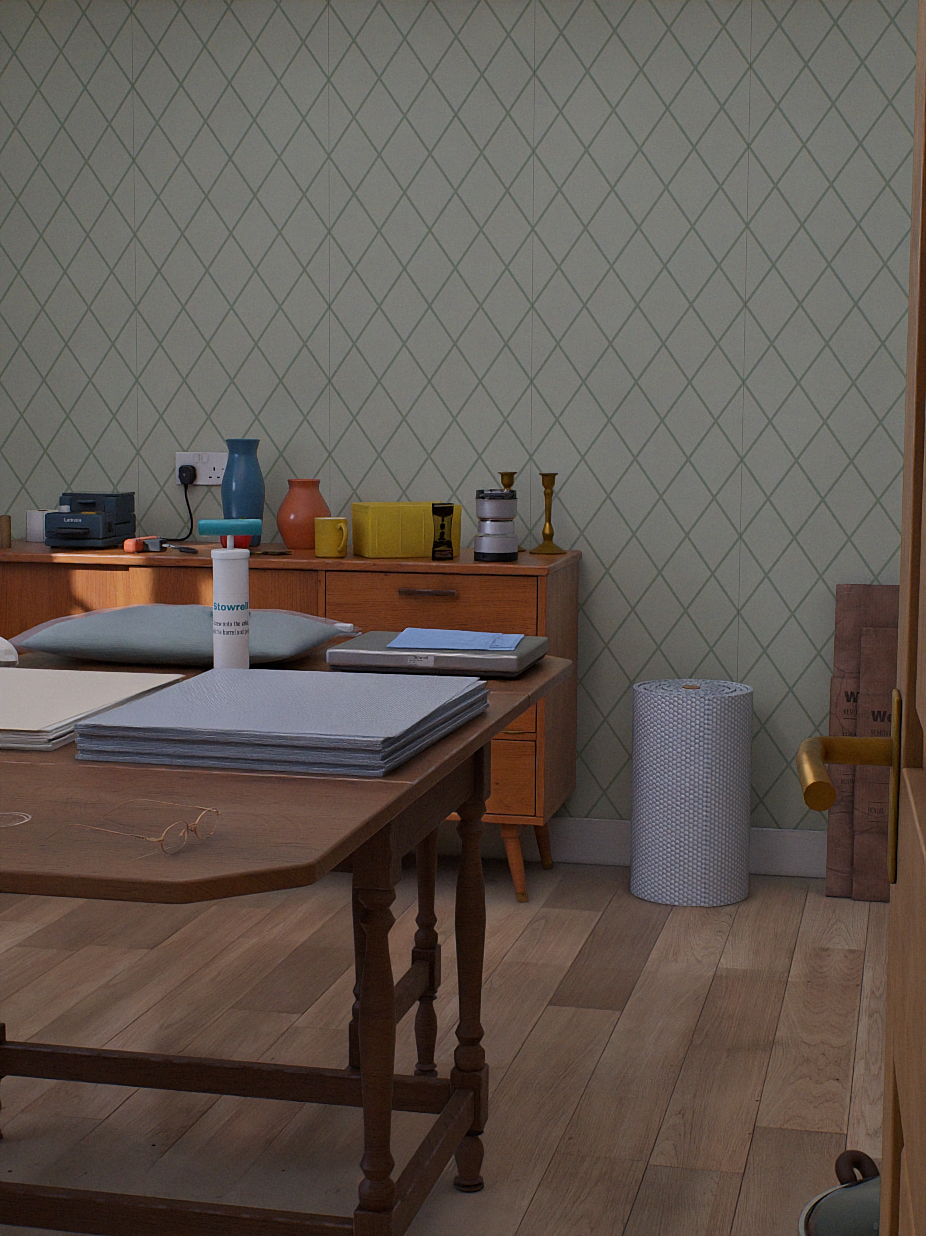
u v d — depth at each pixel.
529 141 4.890
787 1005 3.907
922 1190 0.850
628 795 5.021
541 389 4.954
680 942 4.349
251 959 4.206
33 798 2.218
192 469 5.166
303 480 4.916
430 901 3.434
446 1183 3.024
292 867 1.917
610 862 5.037
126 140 5.129
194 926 4.461
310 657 3.394
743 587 4.894
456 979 4.069
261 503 5.004
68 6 5.123
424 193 4.965
